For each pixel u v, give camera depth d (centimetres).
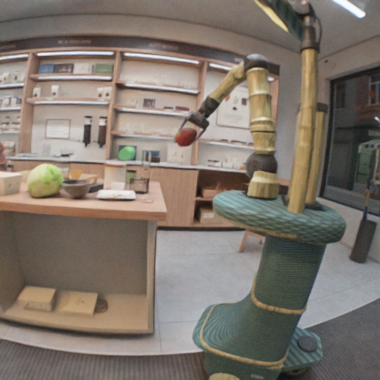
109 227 108.4
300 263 57.4
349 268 182.7
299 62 292.3
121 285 116.3
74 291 110.4
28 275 102.9
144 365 80.0
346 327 102.8
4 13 168.4
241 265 191.3
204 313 93.6
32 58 195.1
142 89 254.6
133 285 117.9
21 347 69.4
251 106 68.3
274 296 61.5
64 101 218.9
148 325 92.1
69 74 210.7
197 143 256.1
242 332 67.7
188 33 251.9
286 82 294.6
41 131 237.2
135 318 98.8
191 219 263.0
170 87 240.7
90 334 92.7
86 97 226.3
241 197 67.6
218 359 69.0
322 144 57.5
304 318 117.2
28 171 111.8
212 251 217.6
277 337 62.2
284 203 66.3
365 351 79.6
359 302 126.5
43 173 73.2
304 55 46.4
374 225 183.5
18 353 65.3
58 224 102.0
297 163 51.8
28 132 224.9
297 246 57.2
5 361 57.7
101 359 78.4
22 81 196.3
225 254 212.6
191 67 261.8
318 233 48.0
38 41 188.1
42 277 105.1
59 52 202.2
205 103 98.7
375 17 144.9
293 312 59.0
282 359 63.0
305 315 120.1
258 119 65.8
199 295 142.8
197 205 294.1
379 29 161.2
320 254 55.8
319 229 47.8
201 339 74.6
